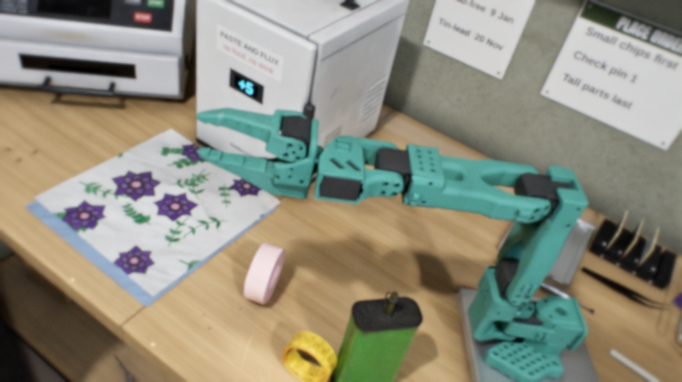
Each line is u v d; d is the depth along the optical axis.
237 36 0.702
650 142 0.823
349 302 0.689
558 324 0.604
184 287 0.665
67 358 1.261
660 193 0.855
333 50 0.688
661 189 0.851
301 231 0.765
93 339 1.306
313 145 0.444
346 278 0.717
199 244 0.715
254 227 0.756
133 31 0.843
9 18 0.811
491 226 0.839
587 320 0.732
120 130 0.861
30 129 0.828
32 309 1.338
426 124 1.037
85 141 0.829
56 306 1.354
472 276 0.756
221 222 0.749
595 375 0.646
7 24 0.816
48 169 0.773
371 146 0.489
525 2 0.826
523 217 0.478
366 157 0.497
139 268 0.671
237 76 0.737
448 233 0.812
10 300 1.346
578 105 0.856
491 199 0.470
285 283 0.694
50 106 0.876
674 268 0.838
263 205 0.787
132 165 0.804
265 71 0.704
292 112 0.472
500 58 0.890
